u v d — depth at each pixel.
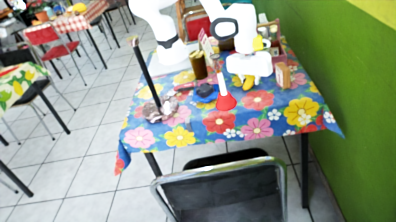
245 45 1.013
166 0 1.280
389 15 0.636
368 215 0.972
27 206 1.913
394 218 0.789
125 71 3.395
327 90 1.156
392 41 0.641
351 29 0.836
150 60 1.585
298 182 1.545
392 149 0.730
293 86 1.043
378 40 0.699
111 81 3.257
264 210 0.974
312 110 0.979
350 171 1.067
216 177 0.742
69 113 2.866
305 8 1.245
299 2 1.320
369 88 0.793
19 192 2.052
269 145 1.823
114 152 2.162
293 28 1.525
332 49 1.017
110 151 2.184
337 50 0.972
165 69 1.410
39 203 1.908
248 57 1.065
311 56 1.291
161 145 1.084
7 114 3.219
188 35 1.952
